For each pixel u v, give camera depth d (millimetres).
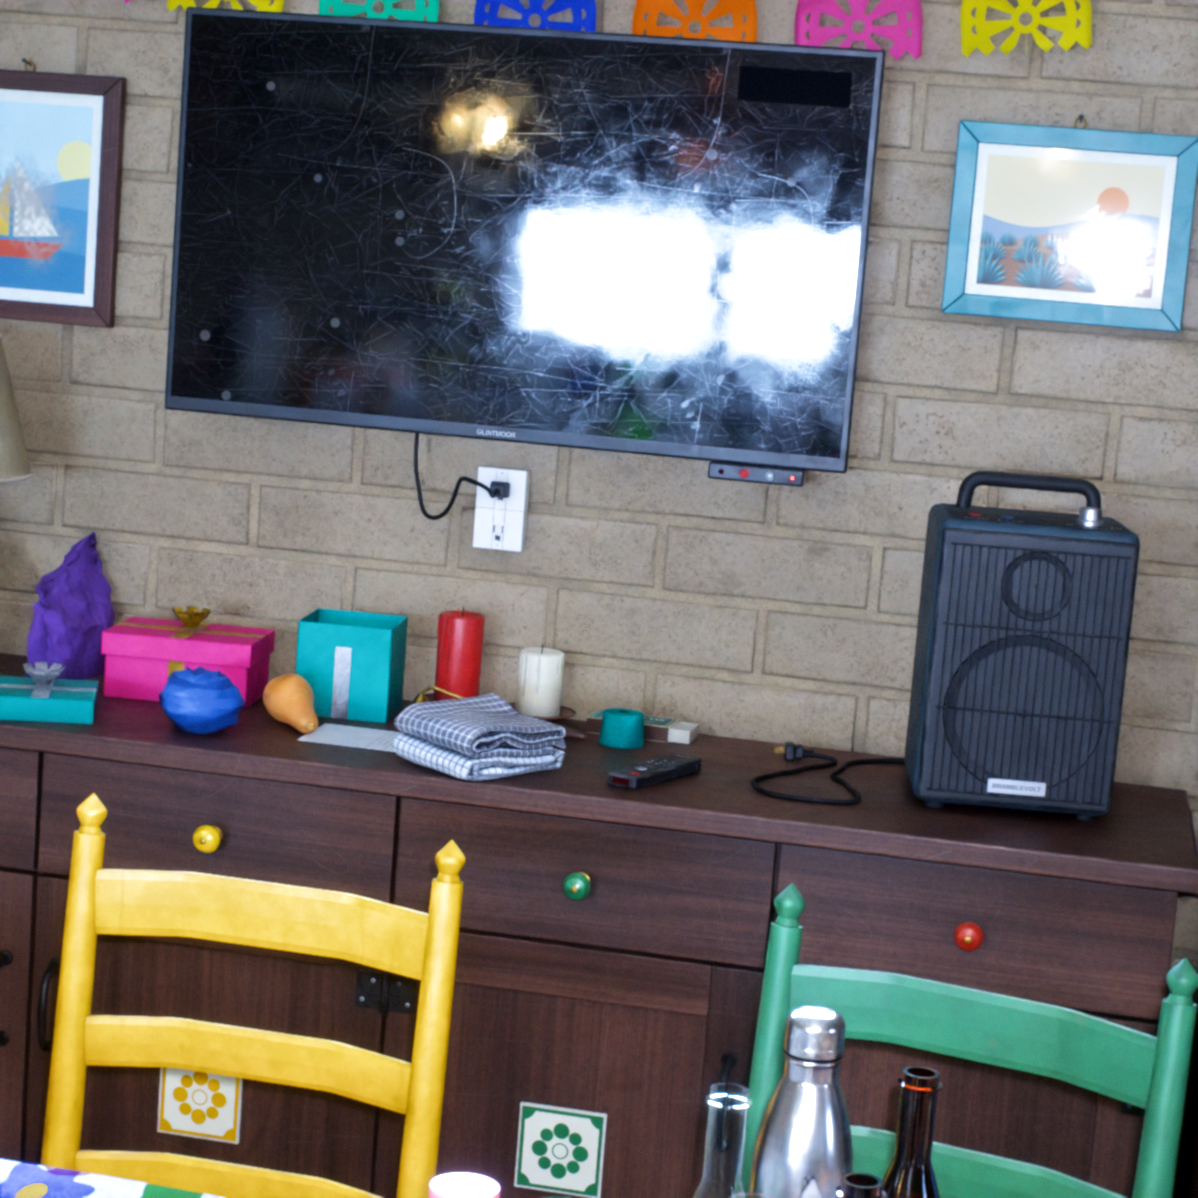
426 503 3547
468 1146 3170
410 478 3546
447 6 3452
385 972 3147
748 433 3362
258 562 3607
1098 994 2979
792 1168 1680
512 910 3110
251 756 3135
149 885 2397
